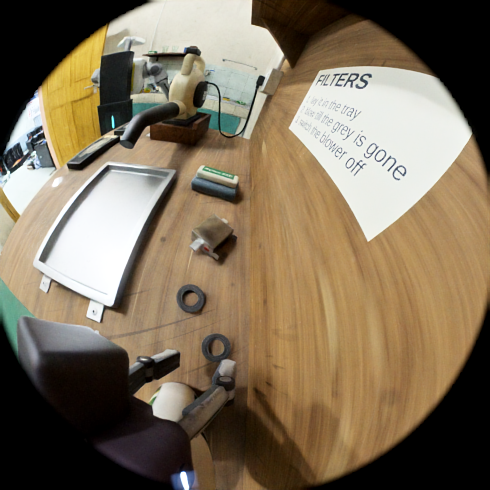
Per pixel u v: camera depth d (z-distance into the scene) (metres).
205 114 0.448
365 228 0.060
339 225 0.080
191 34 0.507
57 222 0.121
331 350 0.060
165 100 0.891
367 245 0.058
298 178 0.138
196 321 0.164
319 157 0.105
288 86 0.199
